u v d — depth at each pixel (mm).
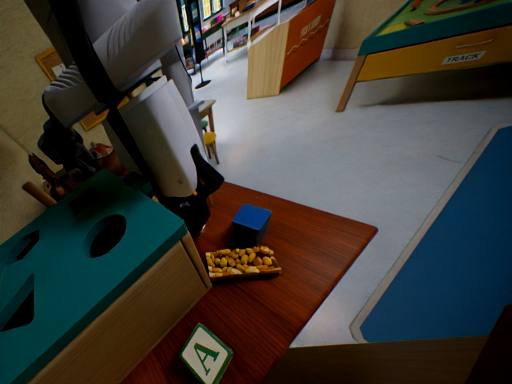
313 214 215
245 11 3433
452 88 1139
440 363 91
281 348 151
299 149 1357
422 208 792
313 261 183
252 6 3368
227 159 1668
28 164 1046
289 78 2045
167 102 122
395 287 665
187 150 144
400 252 727
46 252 149
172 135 131
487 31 847
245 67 3417
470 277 606
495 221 669
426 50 992
